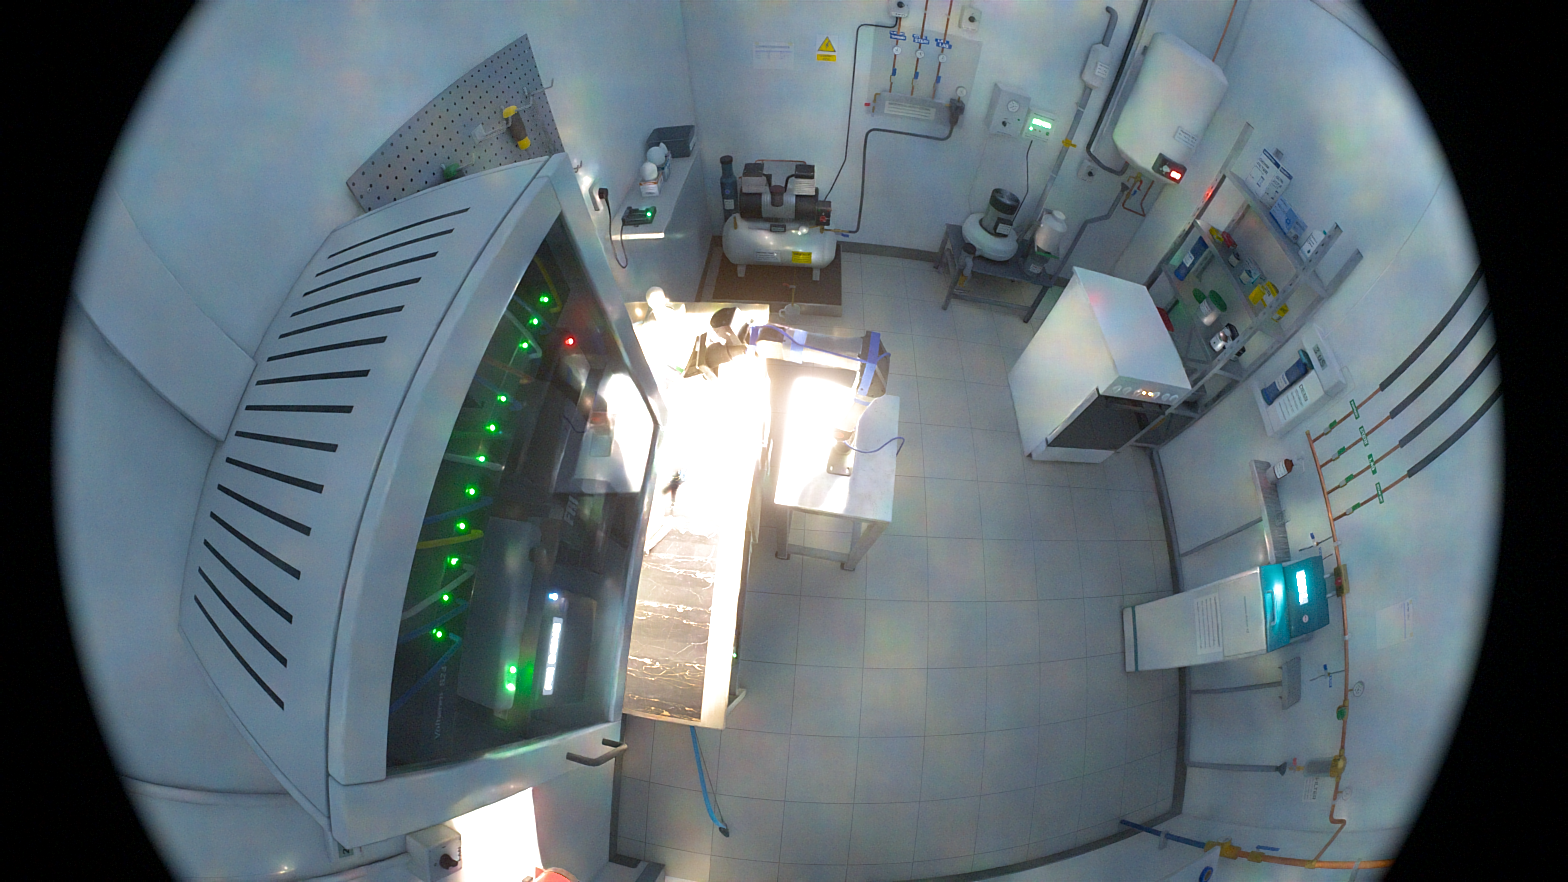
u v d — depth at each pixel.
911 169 2.159
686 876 1.350
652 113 1.418
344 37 0.206
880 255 2.778
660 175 1.309
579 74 0.863
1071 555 1.916
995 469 2.121
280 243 0.261
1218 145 1.164
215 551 0.159
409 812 0.158
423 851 0.408
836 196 2.403
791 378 2.356
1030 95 1.571
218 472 0.193
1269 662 0.978
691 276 2.363
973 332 2.500
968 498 2.059
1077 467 2.117
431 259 0.272
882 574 1.918
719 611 1.027
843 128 1.985
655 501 1.142
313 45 0.163
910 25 1.400
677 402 1.268
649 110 1.383
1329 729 0.485
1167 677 1.591
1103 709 1.576
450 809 0.198
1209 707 1.284
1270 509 1.077
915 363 2.396
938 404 2.283
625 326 0.539
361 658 0.156
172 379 0.121
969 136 1.892
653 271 1.749
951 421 2.239
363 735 0.143
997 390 2.323
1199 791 1.118
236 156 0.136
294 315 0.272
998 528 1.991
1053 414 1.862
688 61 1.664
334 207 0.336
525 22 0.577
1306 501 0.924
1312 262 0.659
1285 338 1.014
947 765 1.547
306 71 0.178
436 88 0.440
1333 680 0.561
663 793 1.519
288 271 0.288
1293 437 1.019
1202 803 1.058
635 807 1.484
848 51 1.579
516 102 0.647
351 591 0.162
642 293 1.658
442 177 0.524
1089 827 1.318
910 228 2.545
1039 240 2.016
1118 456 2.141
